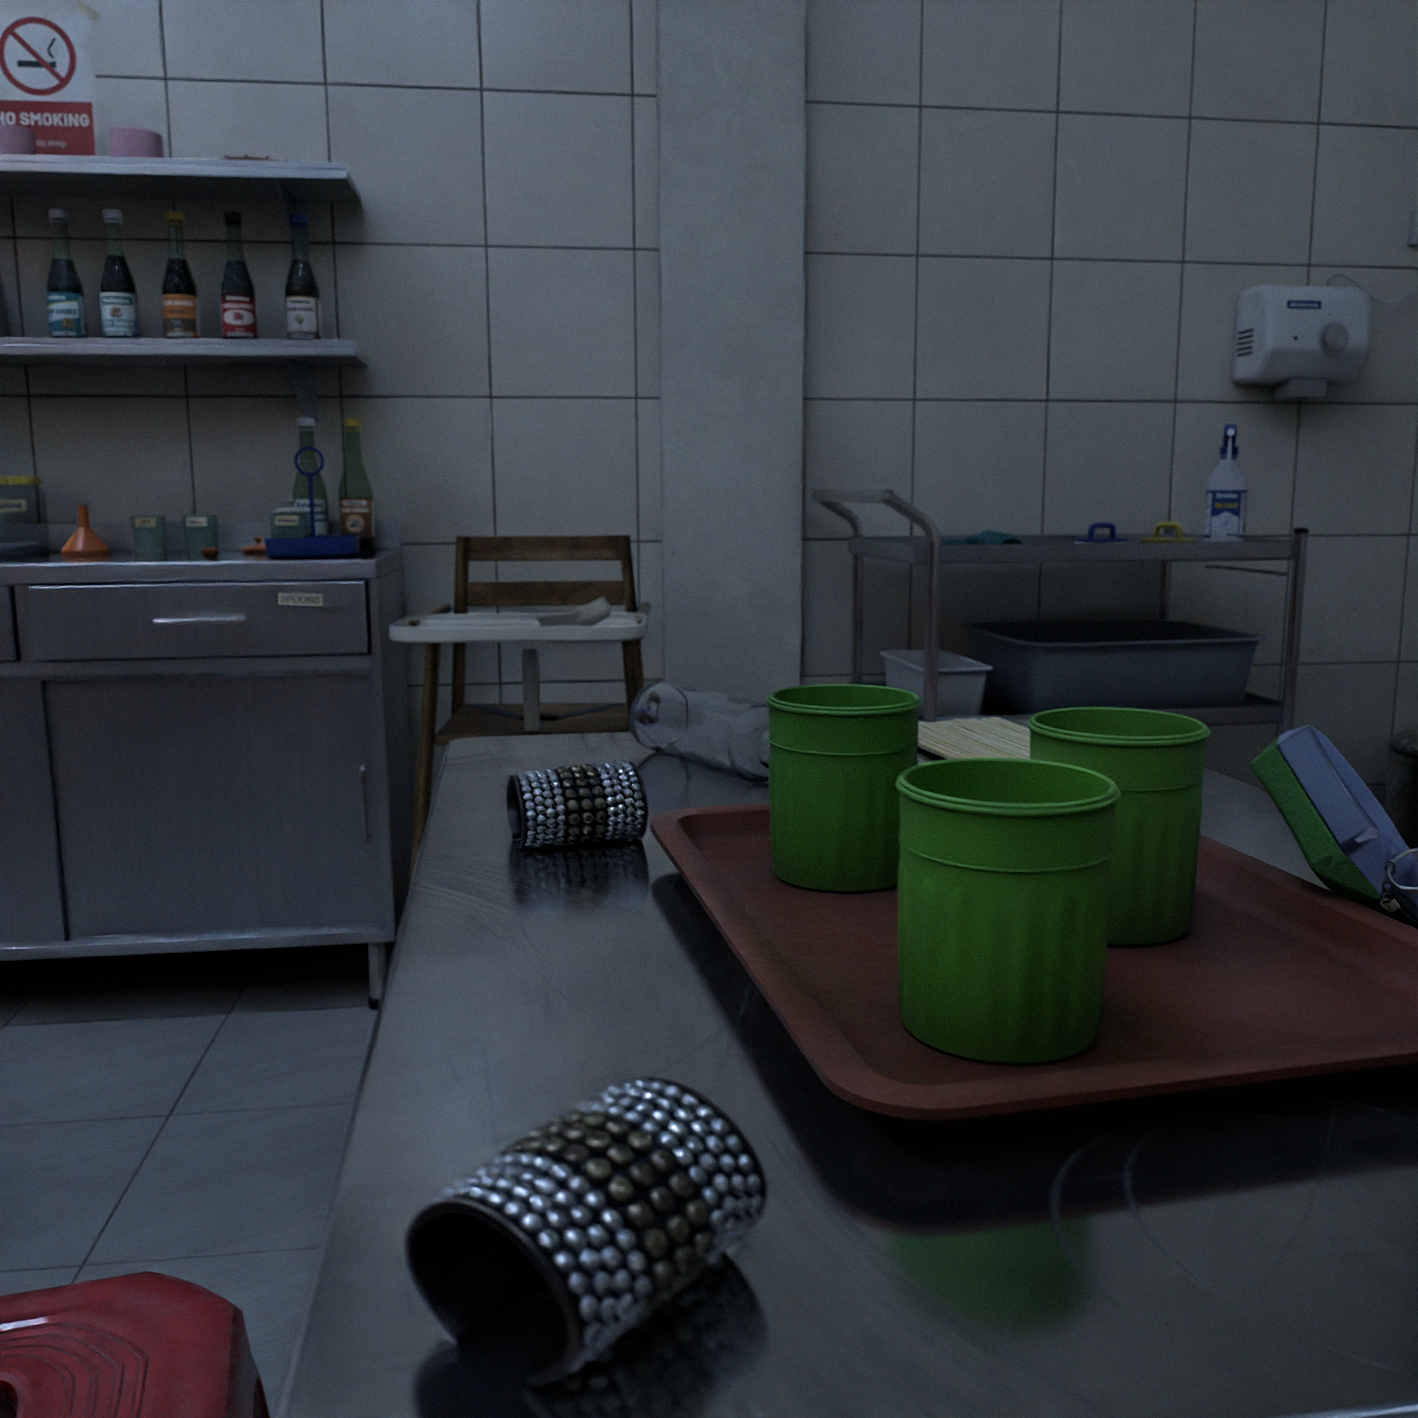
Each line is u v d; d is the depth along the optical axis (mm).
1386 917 577
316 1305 340
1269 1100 451
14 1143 1906
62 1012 2390
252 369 2576
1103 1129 432
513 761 1029
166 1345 776
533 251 2615
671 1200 326
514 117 2566
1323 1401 302
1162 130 2753
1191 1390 306
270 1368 1413
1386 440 2944
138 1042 2258
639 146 2609
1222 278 2826
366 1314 336
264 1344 1453
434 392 2634
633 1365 316
